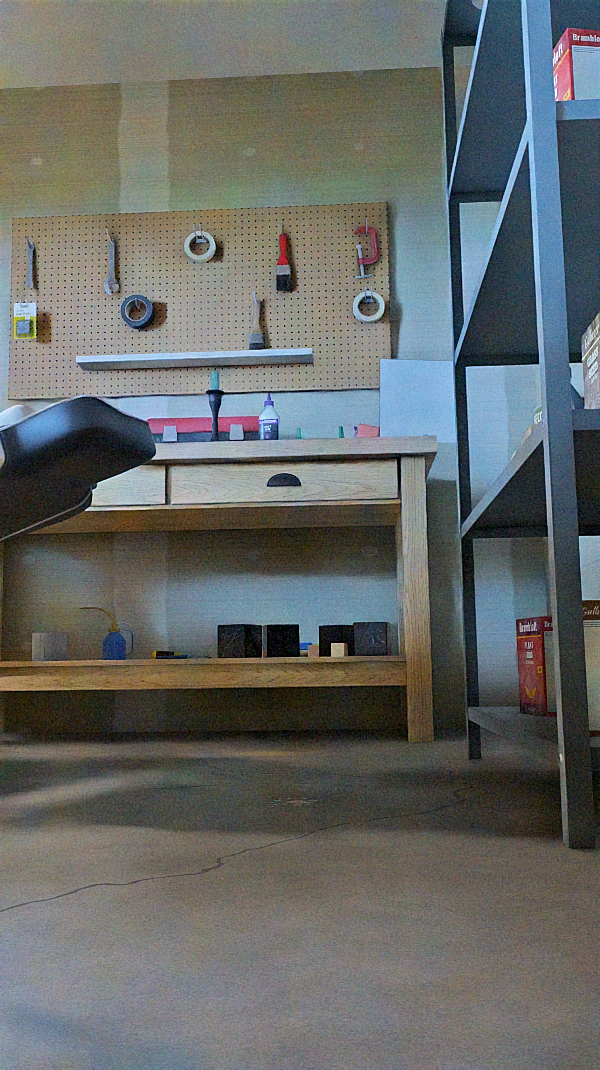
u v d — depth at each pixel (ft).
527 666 6.312
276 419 9.671
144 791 5.791
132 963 2.444
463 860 3.643
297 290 11.544
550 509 4.047
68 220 11.838
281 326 11.497
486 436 11.255
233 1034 1.964
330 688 10.979
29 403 11.640
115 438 6.164
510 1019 2.023
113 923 2.827
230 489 9.456
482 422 11.279
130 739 9.919
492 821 4.516
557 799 5.193
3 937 2.698
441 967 2.374
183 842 4.103
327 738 9.646
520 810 4.833
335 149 11.836
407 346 11.454
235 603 11.172
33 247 11.764
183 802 5.301
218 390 9.646
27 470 6.120
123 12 10.825
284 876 3.417
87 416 5.932
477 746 7.413
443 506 11.177
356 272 11.530
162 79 12.074
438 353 11.420
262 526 10.822
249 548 11.247
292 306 11.522
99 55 11.580
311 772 6.661
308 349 11.107
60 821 4.713
